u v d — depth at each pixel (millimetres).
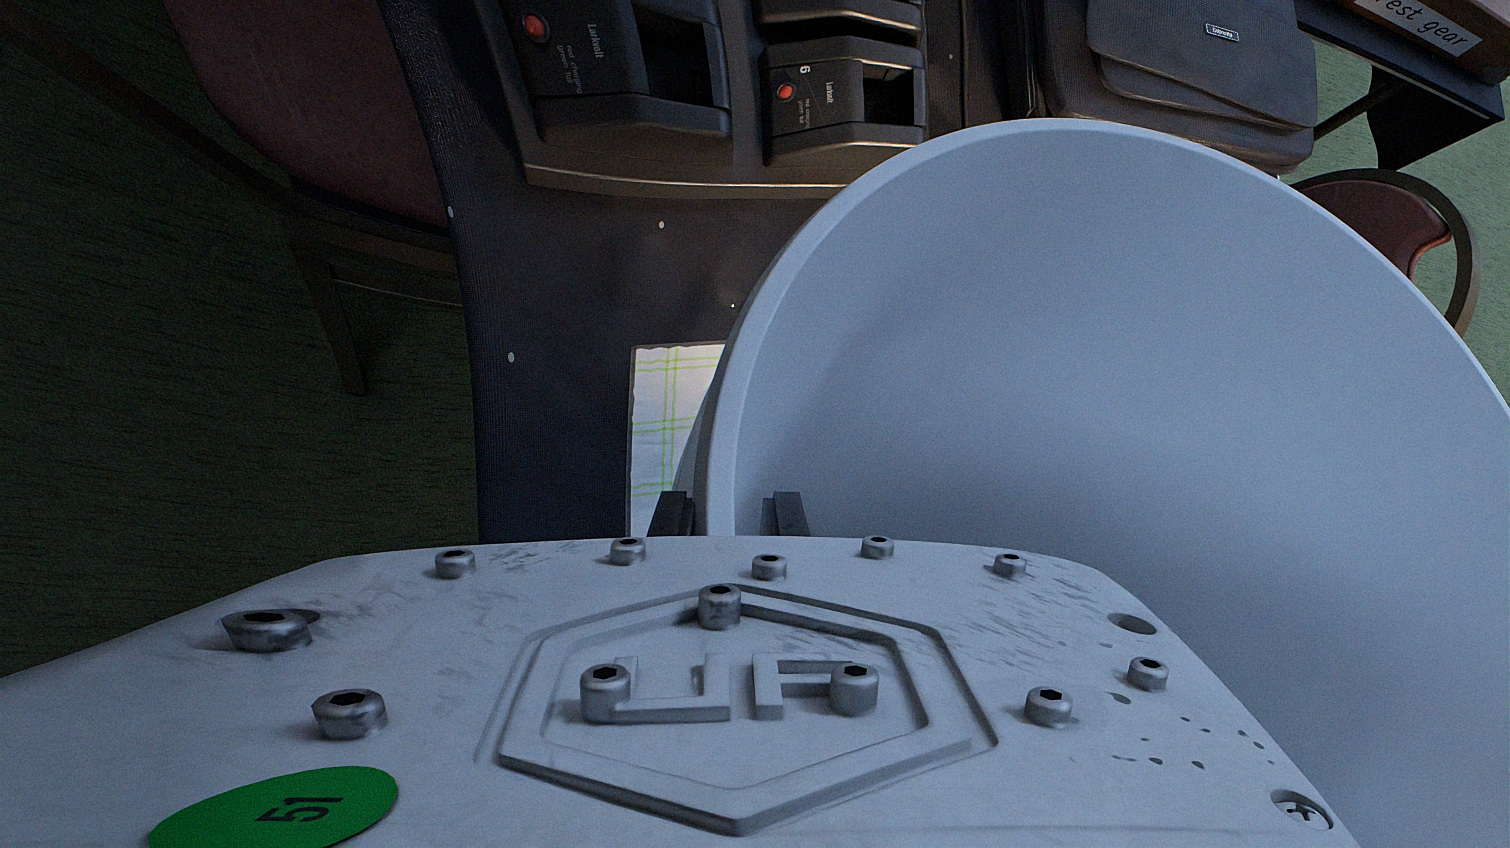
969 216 226
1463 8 872
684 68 524
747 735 57
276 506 916
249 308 888
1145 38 617
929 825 53
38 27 532
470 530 1043
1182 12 627
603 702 53
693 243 588
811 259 159
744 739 57
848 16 552
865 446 359
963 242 241
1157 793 65
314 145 625
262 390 899
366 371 942
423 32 481
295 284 902
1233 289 309
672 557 80
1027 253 268
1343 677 417
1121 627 98
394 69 641
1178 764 70
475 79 494
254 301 889
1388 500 369
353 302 927
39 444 836
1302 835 67
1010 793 58
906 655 72
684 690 60
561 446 567
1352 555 395
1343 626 412
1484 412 320
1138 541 459
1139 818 61
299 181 653
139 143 848
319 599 58
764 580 79
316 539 940
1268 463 389
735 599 70
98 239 841
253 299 889
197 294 870
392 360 954
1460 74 1001
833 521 422
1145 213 265
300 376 913
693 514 139
